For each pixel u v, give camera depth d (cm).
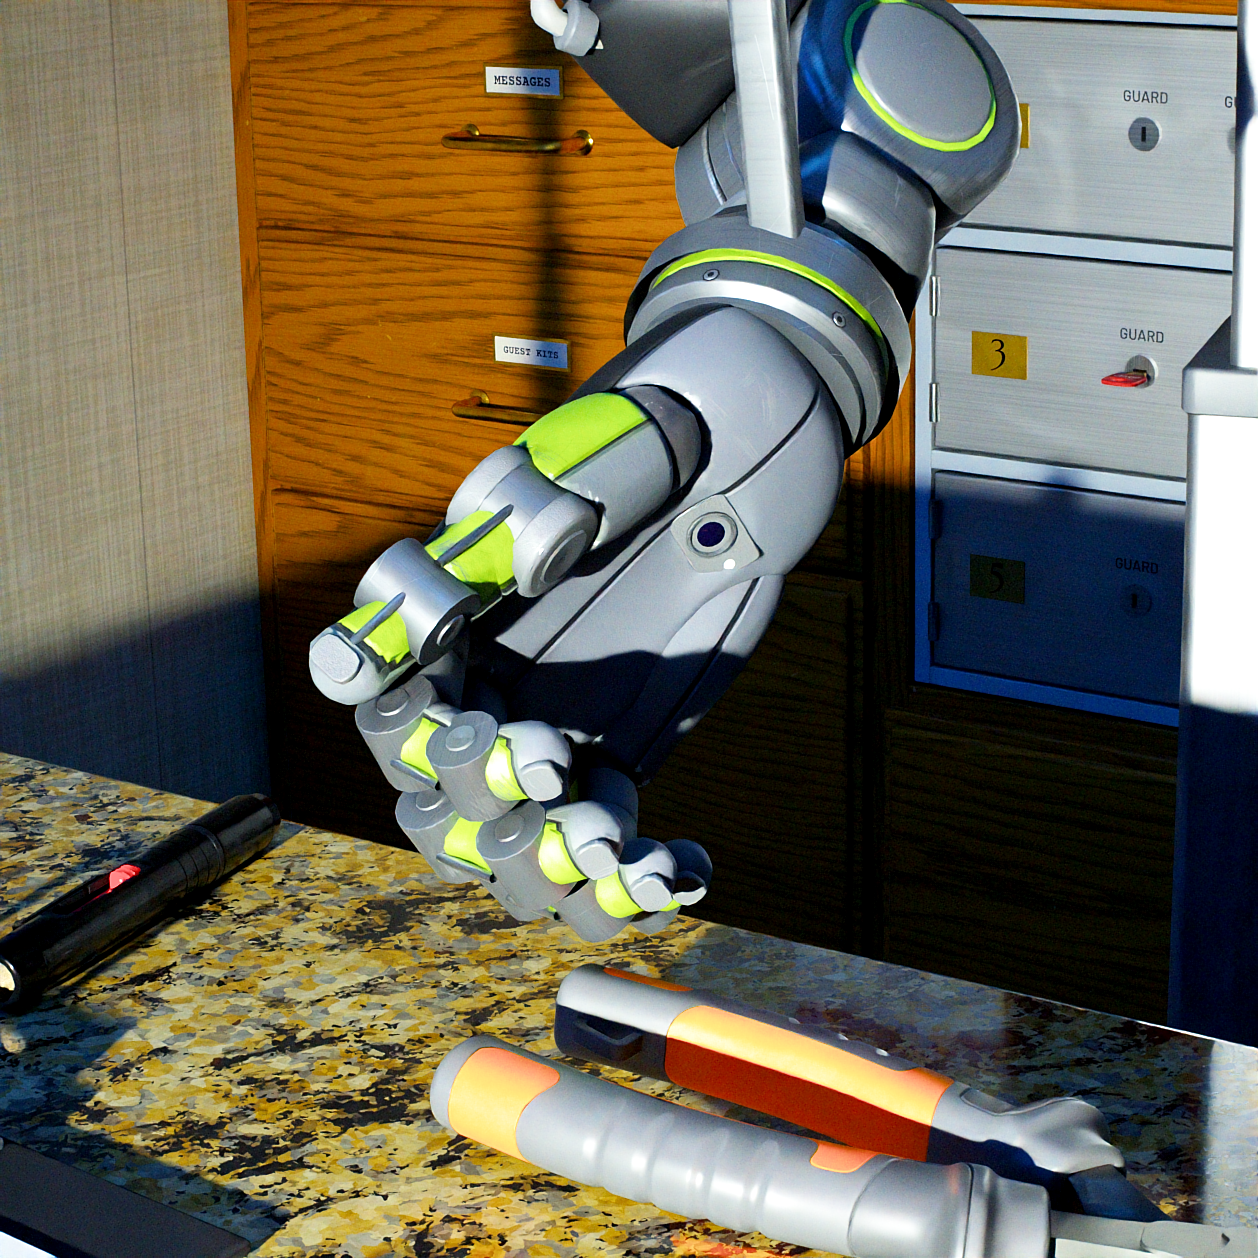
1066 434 187.3
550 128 201.6
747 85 65.0
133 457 218.2
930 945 200.5
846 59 69.1
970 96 70.3
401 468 217.2
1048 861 193.3
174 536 223.2
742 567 66.0
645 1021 59.6
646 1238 56.0
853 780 201.8
